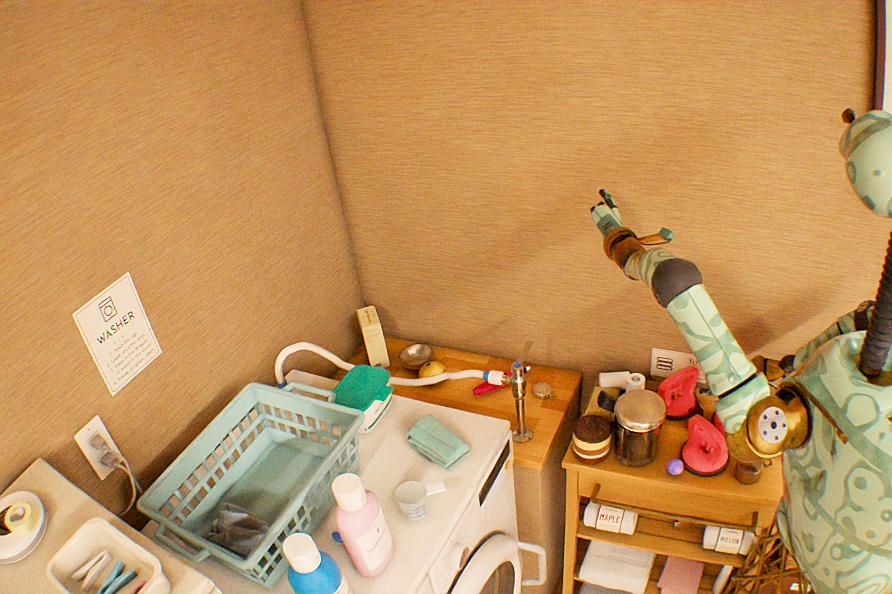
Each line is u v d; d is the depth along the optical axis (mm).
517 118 1273
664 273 764
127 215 1013
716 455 1147
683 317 747
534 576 1621
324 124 1509
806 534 665
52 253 871
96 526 669
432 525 1015
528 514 1461
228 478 1128
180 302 1167
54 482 795
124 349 1043
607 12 1055
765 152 1054
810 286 1146
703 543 1311
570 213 1342
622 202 1268
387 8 1253
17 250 803
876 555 547
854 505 563
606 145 1215
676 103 1094
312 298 1573
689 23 991
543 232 1401
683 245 1252
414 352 1724
